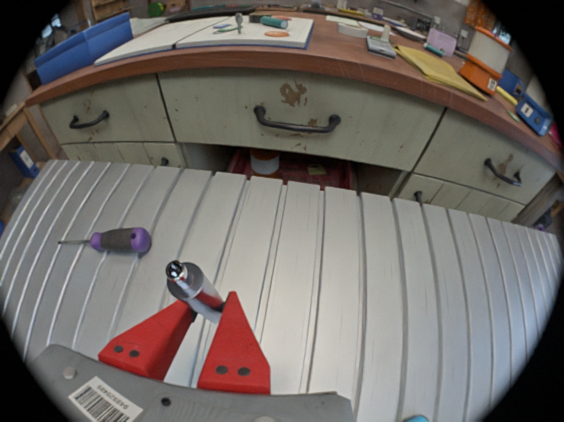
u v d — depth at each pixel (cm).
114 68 27.9
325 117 35.8
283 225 31.0
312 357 21.4
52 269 24.9
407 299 24.9
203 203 32.8
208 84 33.3
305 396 5.3
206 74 31.8
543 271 24.6
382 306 24.5
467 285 25.3
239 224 30.9
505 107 28.2
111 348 6.4
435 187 43.3
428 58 31.0
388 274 26.9
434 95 25.5
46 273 23.7
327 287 26.1
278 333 22.9
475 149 32.6
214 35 29.1
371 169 65.4
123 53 28.8
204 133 42.1
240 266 27.4
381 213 32.6
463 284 26.0
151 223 30.5
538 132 23.1
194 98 35.7
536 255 27.0
